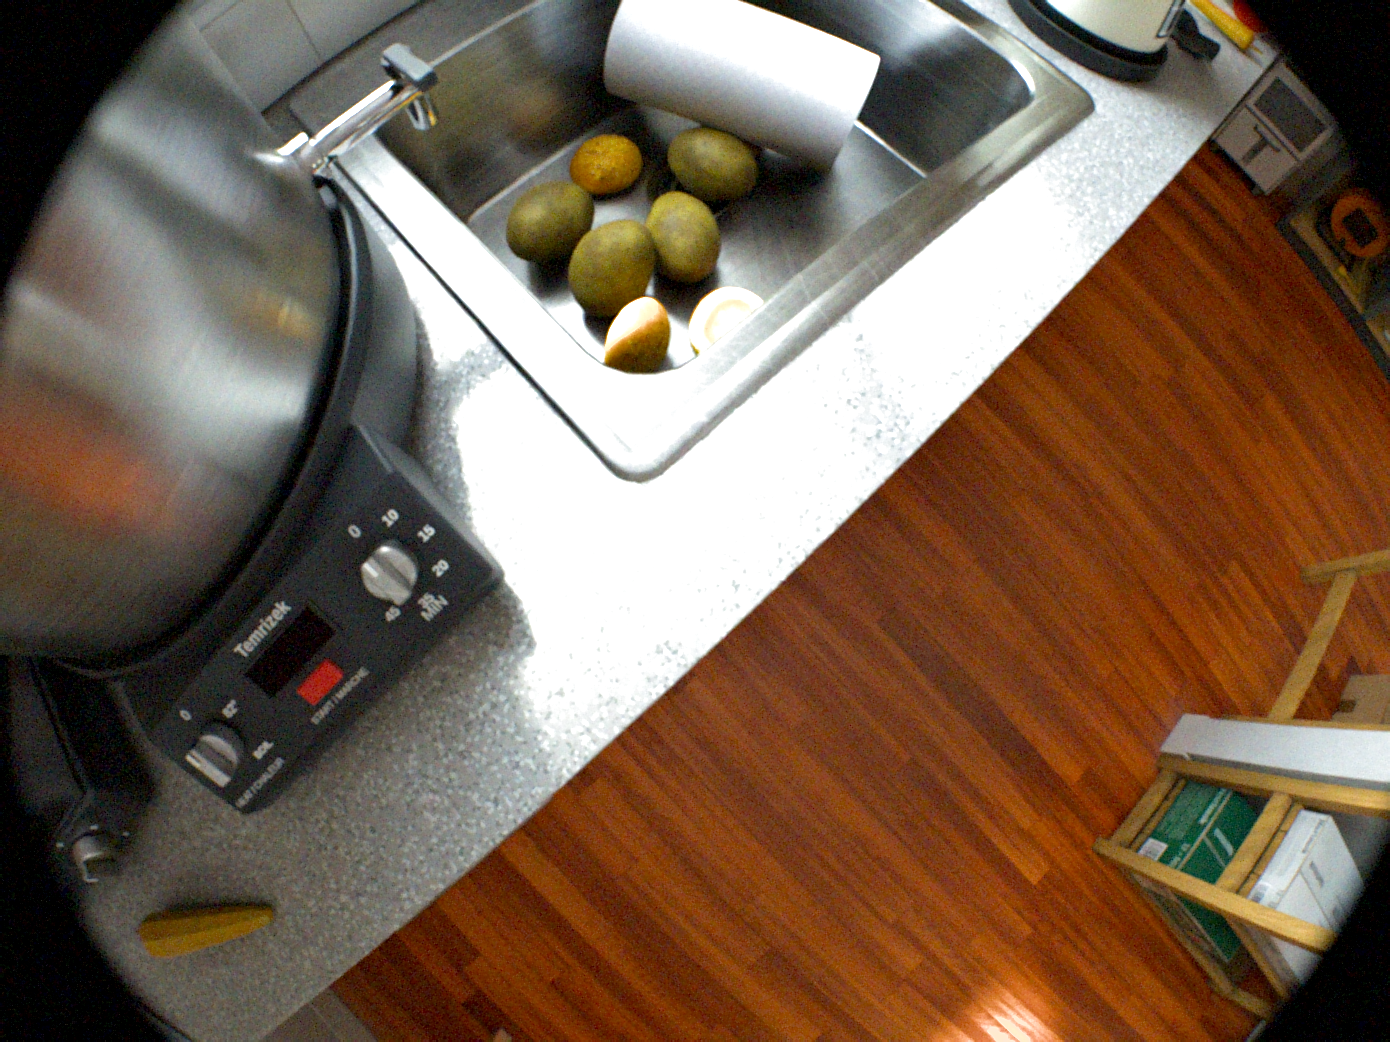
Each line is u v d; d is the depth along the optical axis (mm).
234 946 269
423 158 459
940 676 1198
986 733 1175
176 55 126
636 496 328
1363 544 1267
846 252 357
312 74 400
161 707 231
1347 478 1307
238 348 189
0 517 111
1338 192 1311
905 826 1138
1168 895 908
